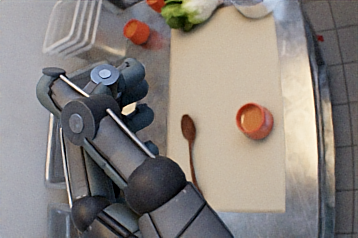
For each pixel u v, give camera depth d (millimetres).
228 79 647
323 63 1134
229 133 620
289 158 530
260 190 552
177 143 697
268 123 532
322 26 1337
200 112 675
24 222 749
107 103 126
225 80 651
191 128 677
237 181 586
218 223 112
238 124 546
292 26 573
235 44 653
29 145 805
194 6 666
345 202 1123
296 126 534
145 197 109
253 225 545
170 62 762
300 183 507
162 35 802
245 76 623
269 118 535
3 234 685
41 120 849
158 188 108
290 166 526
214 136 641
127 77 171
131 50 869
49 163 790
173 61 757
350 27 1239
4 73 753
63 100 124
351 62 1218
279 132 553
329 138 1075
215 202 606
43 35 875
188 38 742
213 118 651
